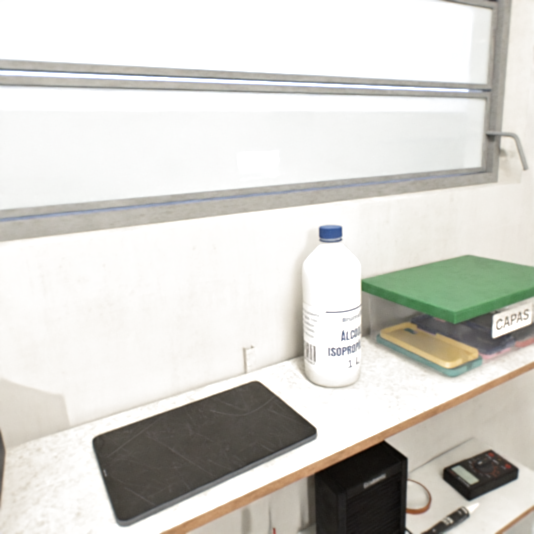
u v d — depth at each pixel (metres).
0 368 0.525
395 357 0.713
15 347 0.529
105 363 0.587
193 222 0.629
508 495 0.893
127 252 0.574
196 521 0.417
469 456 1.012
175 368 0.640
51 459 0.508
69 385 0.569
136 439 0.522
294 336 0.739
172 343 0.630
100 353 0.581
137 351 0.606
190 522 0.414
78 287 0.552
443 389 0.611
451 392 0.603
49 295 0.537
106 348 0.584
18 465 0.501
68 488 0.461
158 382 0.631
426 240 0.857
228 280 0.656
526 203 1.001
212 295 0.647
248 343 0.695
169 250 0.601
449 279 0.722
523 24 0.916
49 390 0.558
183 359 0.644
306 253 0.718
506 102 0.974
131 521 0.408
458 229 0.899
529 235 1.032
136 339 0.602
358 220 0.760
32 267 0.521
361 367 0.686
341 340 0.607
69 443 0.536
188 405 0.589
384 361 0.702
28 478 0.479
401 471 0.747
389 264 0.819
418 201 0.825
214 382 0.678
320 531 0.745
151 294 0.601
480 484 0.887
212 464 0.472
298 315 0.735
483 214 0.930
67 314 0.551
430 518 0.848
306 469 0.477
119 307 0.582
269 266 0.687
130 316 0.592
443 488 0.921
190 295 0.630
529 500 0.878
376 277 0.756
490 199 0.932
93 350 0.576
